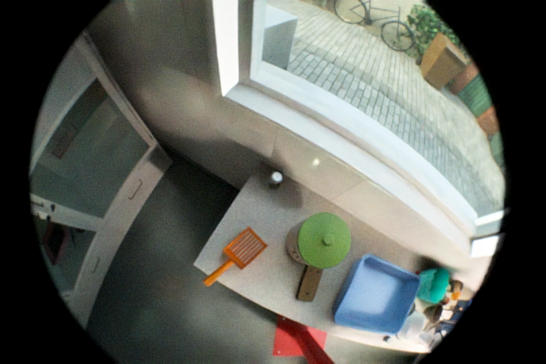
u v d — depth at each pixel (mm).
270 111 570
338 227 578
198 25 351
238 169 1134
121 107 803
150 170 1356
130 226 1469
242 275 696
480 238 446
